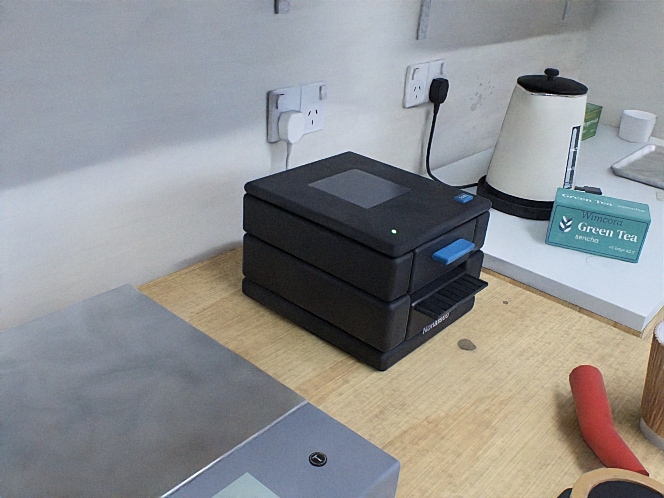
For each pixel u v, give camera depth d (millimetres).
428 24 1184
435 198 788
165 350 646
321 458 539
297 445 552
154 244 882
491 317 862
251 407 583
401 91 1194
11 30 648
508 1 1375
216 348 655
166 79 805
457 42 1280
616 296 939
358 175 834
